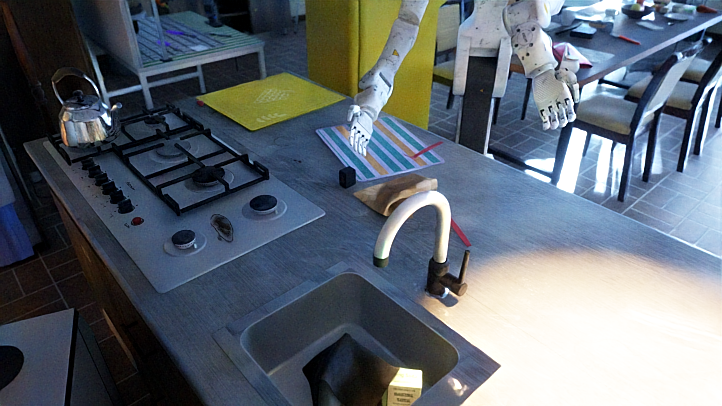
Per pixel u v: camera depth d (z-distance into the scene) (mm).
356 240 1273
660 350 978
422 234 1293
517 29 1210
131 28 2857
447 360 1012
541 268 1181
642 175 3342
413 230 1307
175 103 2032
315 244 1260
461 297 1101
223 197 1432
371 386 958
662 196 3126
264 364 1100
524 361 957
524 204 1407
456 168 1579
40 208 3039
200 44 3388
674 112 3241
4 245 2491
